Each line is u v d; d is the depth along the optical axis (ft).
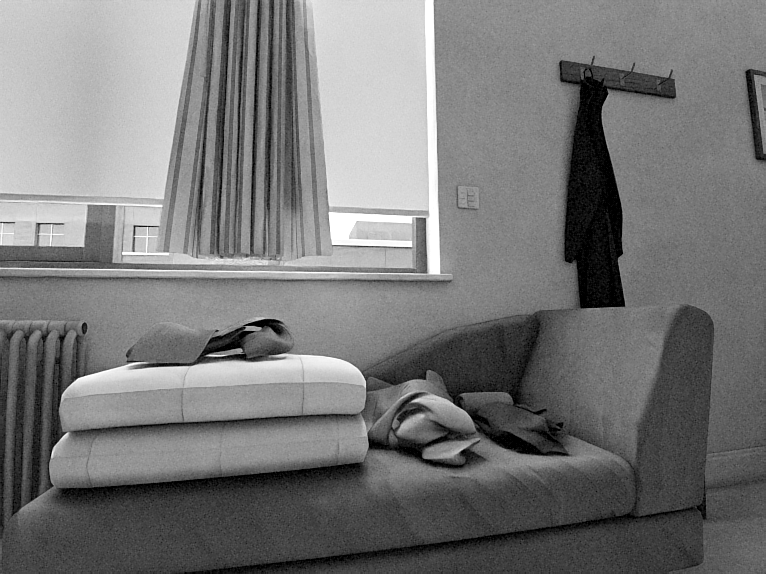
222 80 4.111
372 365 4.725
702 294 5.820
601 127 5.284
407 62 5.316
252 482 2.509
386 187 5.102
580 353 3.820
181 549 2.168
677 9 6.230
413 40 5.363
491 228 5.196
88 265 4.657
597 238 5.218
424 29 5.412
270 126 4.543
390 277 4.761
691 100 6.110
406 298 4.881
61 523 2.080
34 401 3.595
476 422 3.517
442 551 2.503
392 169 5.140
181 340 2.855
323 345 4.629
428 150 5.492
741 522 4.542
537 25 5.630
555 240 5.377
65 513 2.117
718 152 6.132
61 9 4.476
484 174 5.243
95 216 4.753
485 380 4.472
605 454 2.942
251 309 4.499
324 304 4.672
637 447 2.870
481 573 2.516
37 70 4.371
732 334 5.877
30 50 4.372
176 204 3.909
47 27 4.429
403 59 5.308
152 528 2.152
